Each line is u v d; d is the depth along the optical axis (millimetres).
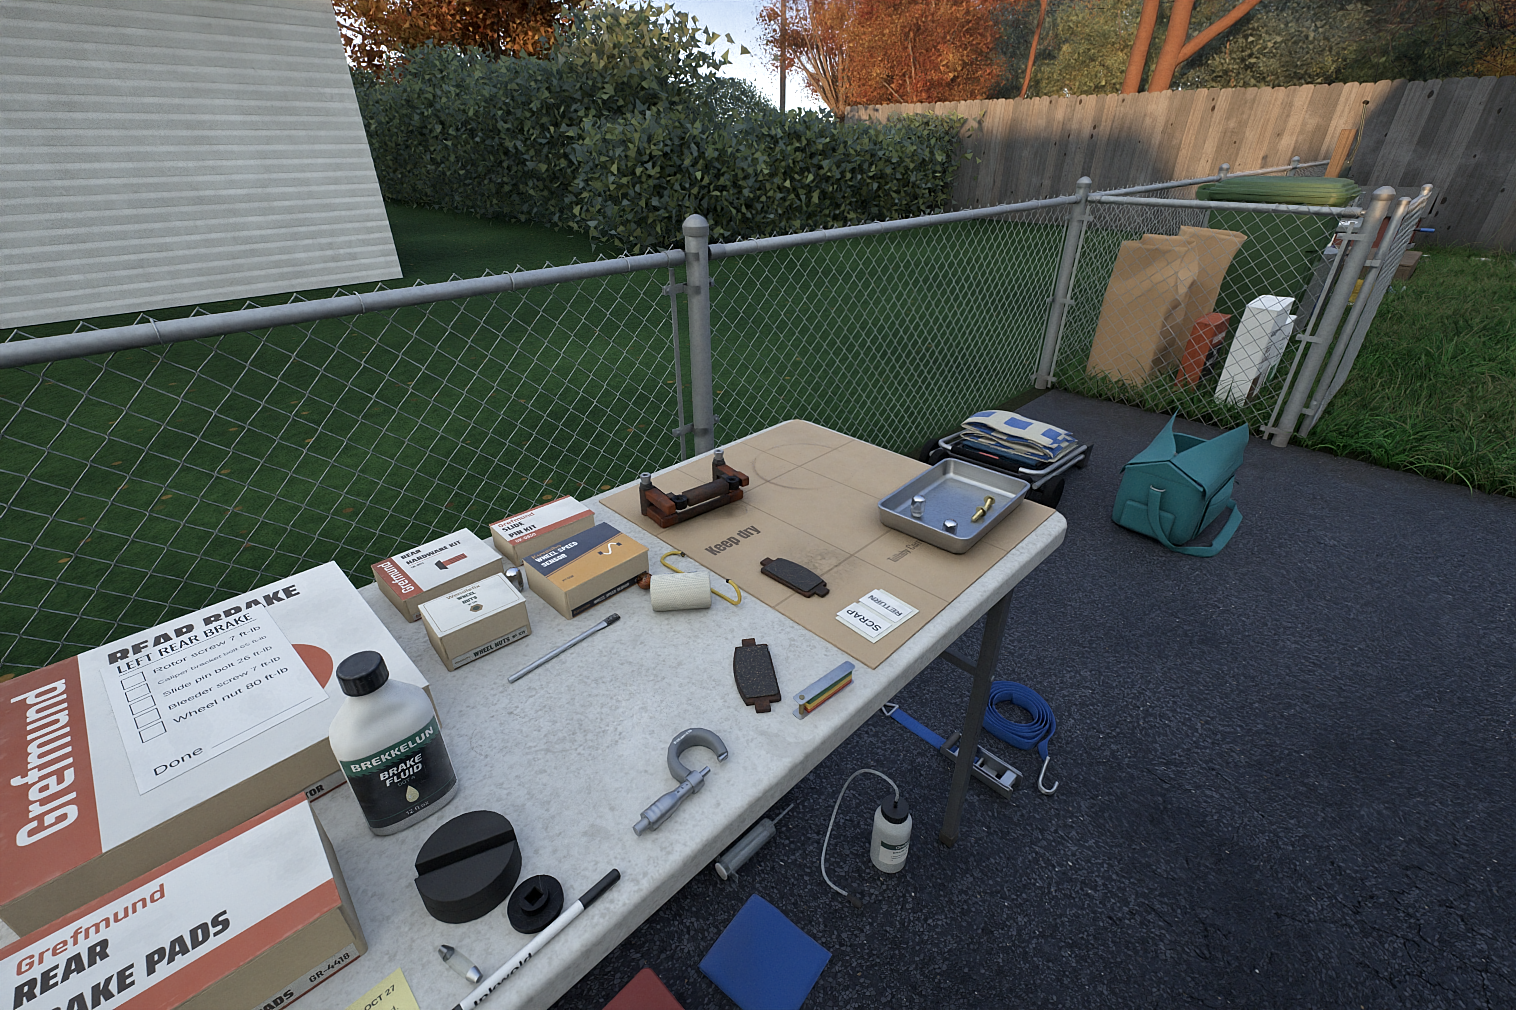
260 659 663
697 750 641
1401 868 1279
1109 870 1278
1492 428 2942
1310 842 1327
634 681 723
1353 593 2049
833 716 678
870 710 716
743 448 1257
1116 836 1341
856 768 1488
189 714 599
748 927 1176
